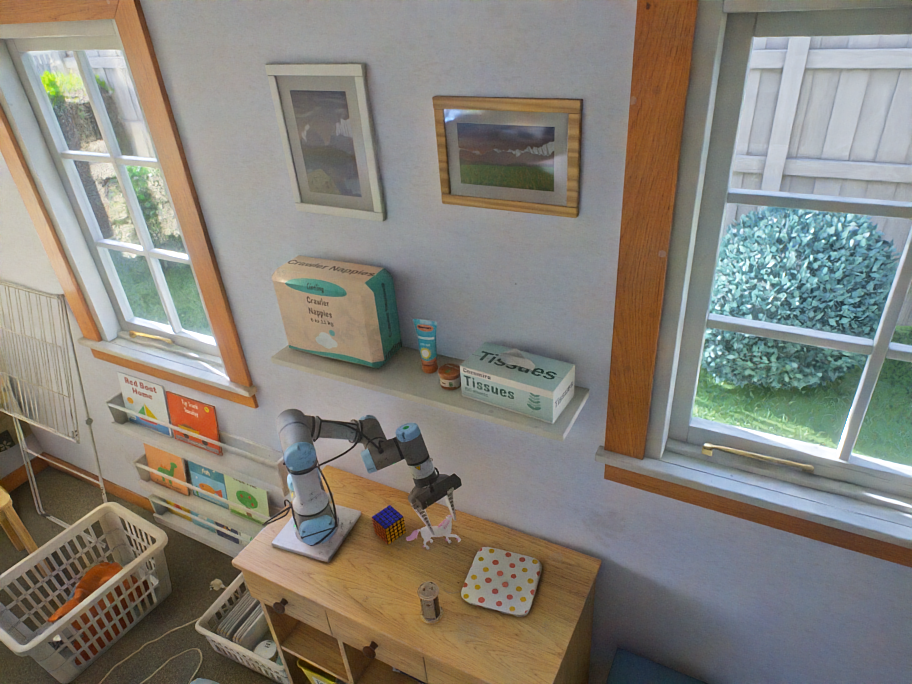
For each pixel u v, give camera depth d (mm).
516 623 1511
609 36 1034
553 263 1297
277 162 1517
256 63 1399
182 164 1655
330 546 1735
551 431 1292
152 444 2406
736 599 1521
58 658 2190
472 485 1779
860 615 1373
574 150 1139
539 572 1614
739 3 928
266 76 1404
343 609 1577
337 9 1241
